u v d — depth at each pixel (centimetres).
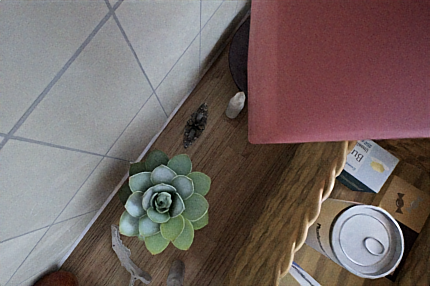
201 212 18.9
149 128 25.7
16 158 10.9
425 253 25.7
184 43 19.6
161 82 20.5
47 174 14.0
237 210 28.8
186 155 20.0
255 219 28.6
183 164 20.3
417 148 25.9
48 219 17.9
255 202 28.9
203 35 22.4
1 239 14.0
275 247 18.6
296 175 23.6
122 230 19.4
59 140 12.9
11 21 7.1
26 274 20.9
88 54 10.8
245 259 24.1
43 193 14.9
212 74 31.1
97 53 11.2
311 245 21.5
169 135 30.1
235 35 26.5
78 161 16.3
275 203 24.7
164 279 27.9
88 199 22.9
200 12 18.5
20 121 9.8
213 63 31.3
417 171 28.5
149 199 19.3
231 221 28.6
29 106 9.7
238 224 28.6
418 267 25.3
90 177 19.9
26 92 9.1
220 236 28.4
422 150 25.6
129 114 18.8
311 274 27.1
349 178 25.7
